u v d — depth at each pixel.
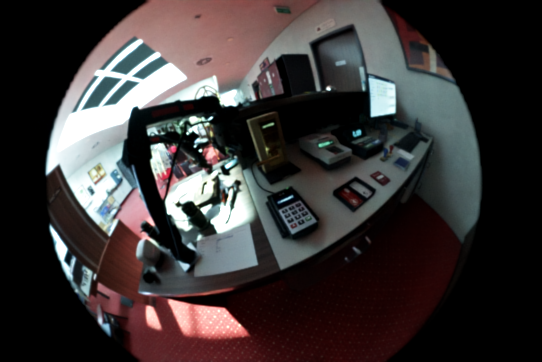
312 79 1.743
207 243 0.379
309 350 0.286
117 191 3.436
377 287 0.475
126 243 0.749
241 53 2.313
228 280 0.267
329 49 1.075
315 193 0.434
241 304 0.691
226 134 0.421
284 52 1.885
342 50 0.914
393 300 0.313
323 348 0.268
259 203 0.474
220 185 0.658
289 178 0.545
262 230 0.375
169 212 0.589
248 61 3.110
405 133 0.592
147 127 0.205
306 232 0.311
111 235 0.589
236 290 0.668
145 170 0.210
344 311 0.456
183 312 0.613
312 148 0.565
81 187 1.301
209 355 0.273
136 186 4.490
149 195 0.223
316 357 0.215
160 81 2.282
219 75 3.698
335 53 1.051
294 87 1.775
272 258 0.295
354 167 0.479
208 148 4.860
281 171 0.584
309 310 0.555
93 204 1.850
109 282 0.287
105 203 2.542
